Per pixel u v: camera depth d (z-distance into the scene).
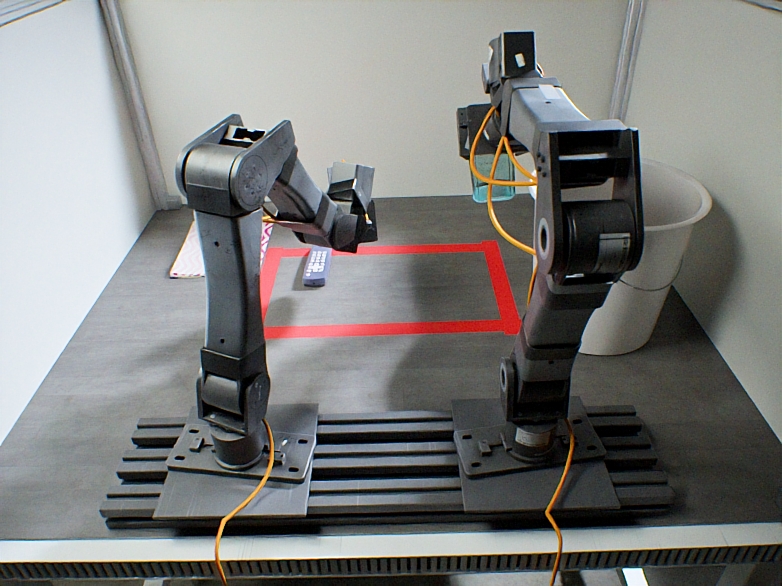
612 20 1.298
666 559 0.749
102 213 1.236
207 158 0.623
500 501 0.735
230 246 0.654
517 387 0.734
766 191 0.868
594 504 0.727
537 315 0.618
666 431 0.876
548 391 0.721
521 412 0.749
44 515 0.790
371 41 1.322
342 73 1.361
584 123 0.538
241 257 0.660
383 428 0.847
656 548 0.729
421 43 1.325
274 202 0.779
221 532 0.700
